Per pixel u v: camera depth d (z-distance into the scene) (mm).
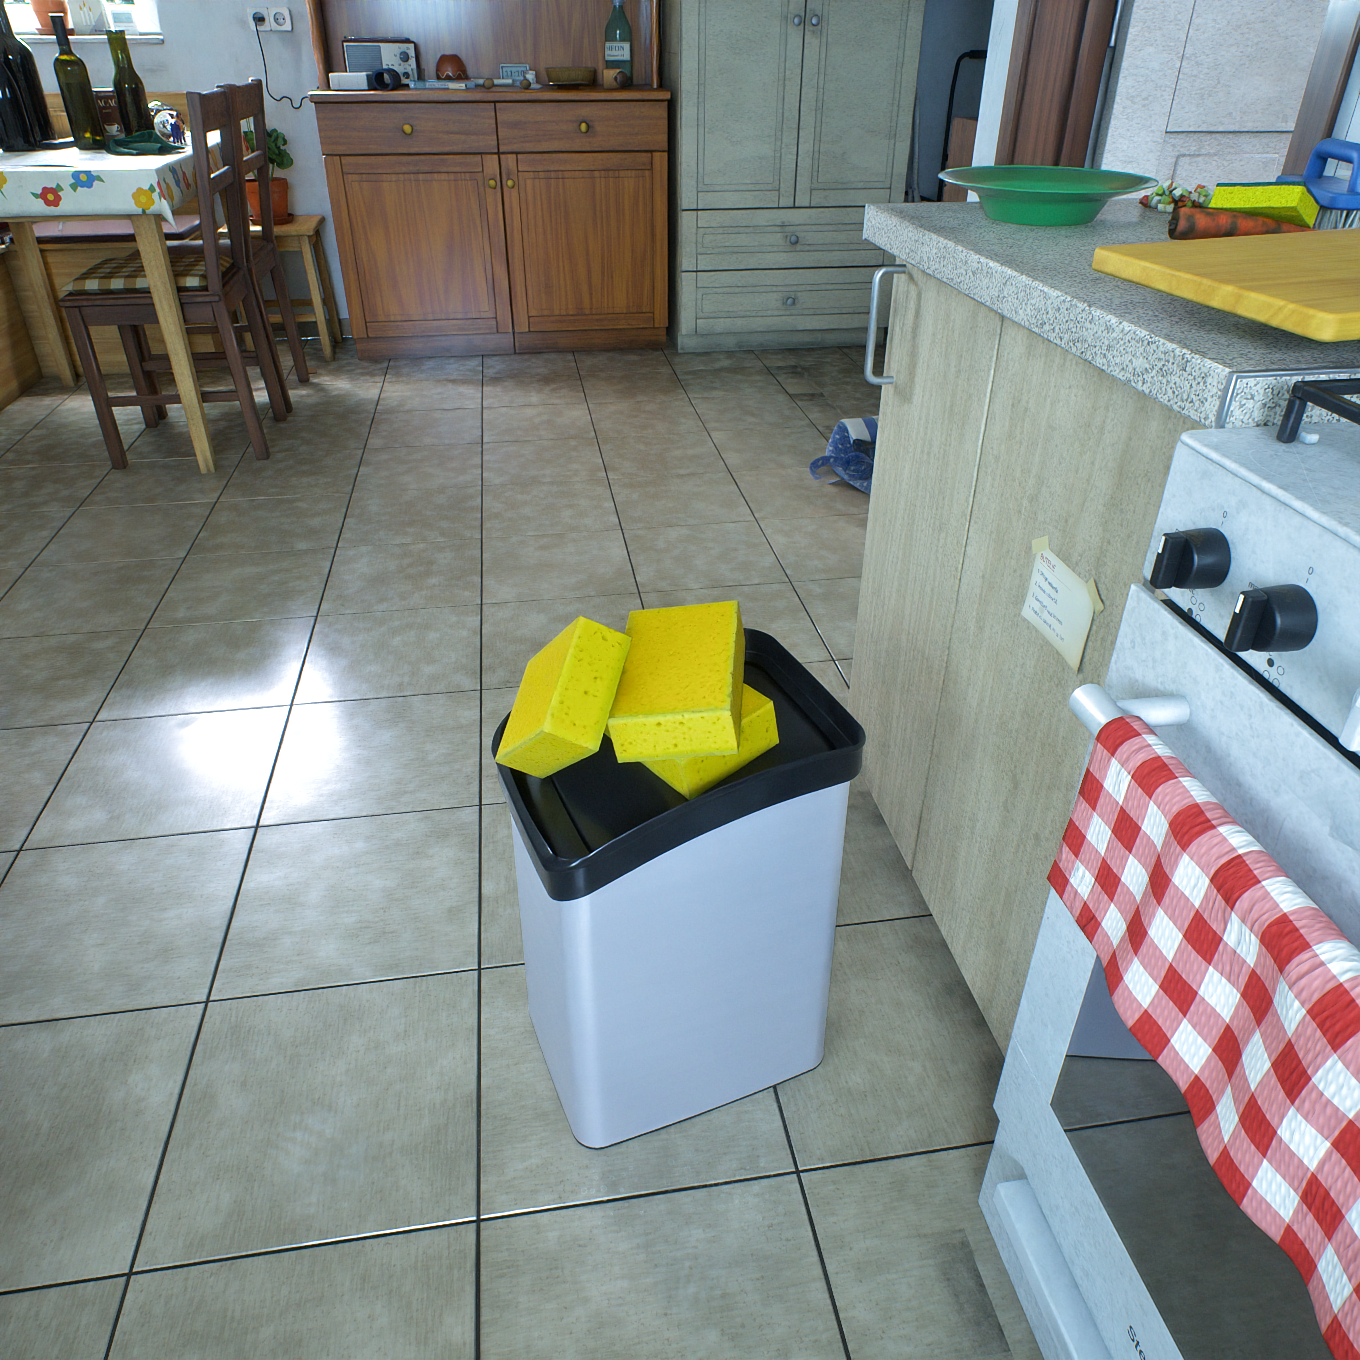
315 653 1991
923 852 1278
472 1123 1138
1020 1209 855
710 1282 994
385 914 1406
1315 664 508
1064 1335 774
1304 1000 433
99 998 1283
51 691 1875
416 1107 1155
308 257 3546
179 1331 956
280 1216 1048
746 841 961
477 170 3430
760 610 2144
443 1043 1227
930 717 1218
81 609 2139
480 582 2250
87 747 1729
